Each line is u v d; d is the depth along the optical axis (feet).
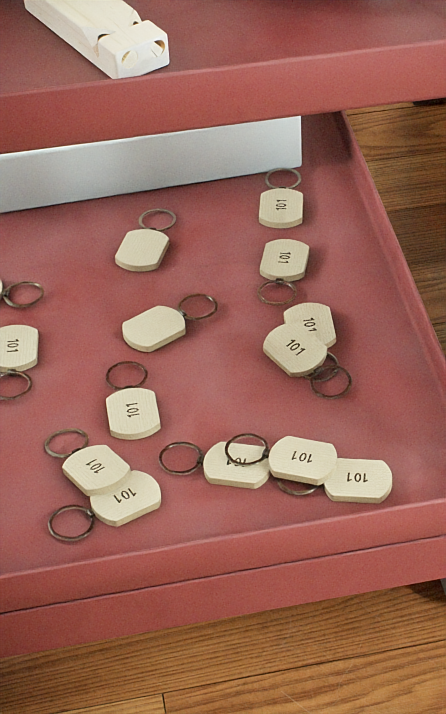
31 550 3.383
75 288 4.019
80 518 3.450
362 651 3.719
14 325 3.882
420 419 3.678
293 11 2.848
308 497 3.498
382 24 2.817
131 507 3.448
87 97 2.546
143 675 3.667
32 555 3.373
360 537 3.403
